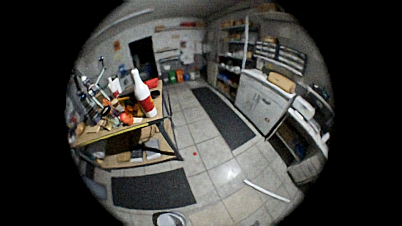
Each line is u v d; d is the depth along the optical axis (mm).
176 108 1950
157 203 564
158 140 1065
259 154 1034
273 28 565
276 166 807
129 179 726
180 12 1328
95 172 515
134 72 283
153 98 604
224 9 1080
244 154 1080
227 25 1114
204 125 1551
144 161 818
